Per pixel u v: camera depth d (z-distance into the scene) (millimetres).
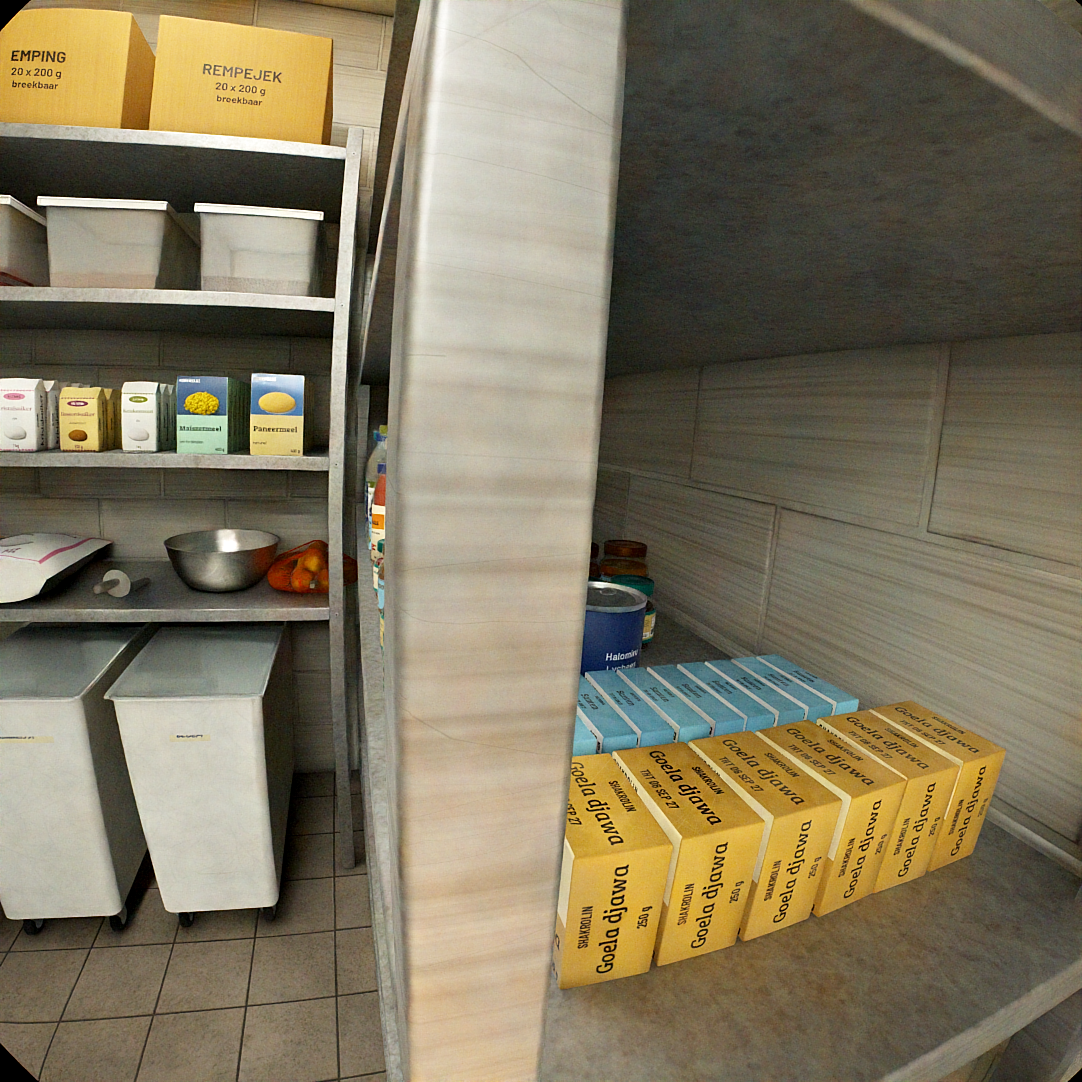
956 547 459
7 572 1159
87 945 1137
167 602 1328
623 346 671
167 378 1617
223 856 1195
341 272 1260
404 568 95
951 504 461
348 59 1578
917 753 334
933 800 316
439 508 94
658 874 253
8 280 1064
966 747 340
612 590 578
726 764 322
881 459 535
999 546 419
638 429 1022
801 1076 210
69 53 1007
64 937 1143
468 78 82
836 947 281
